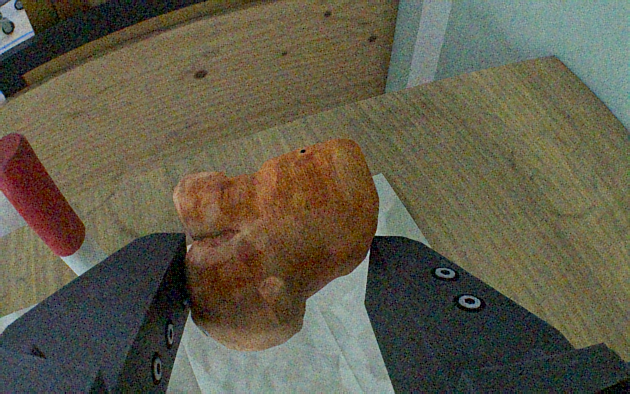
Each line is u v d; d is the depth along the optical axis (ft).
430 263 0.364
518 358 0.229
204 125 2.123
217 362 0.626
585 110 1.052
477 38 1.588
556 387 0.170
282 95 2.221
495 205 0.831
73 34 1.361
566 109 1.043
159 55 1.657
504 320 0.274
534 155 0.923
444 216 0.811
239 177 0.385
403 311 0.302
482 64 1.630
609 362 0.181
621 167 0.925
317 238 0.358
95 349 0.211
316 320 0.678
